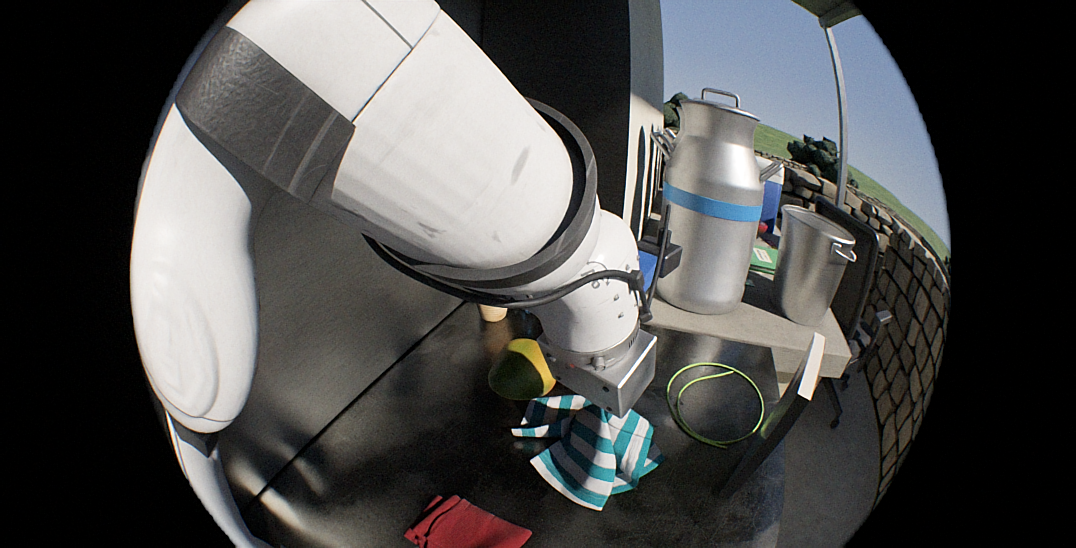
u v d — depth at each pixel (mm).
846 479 604
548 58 553
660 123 1533
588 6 472
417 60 65
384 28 53
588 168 123
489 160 96
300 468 311
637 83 630
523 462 406
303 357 365
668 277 769
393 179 80
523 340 525
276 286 314
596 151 602
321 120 54
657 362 594
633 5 512
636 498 342
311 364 380
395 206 88
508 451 422
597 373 266
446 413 479
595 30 494
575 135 127
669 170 711
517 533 287
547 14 508
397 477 355
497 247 118
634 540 279
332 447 372
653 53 955
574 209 132
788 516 648
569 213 130
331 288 411
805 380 238
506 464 401
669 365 585
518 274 118
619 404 273
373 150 71
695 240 682
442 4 438
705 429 437
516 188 108
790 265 666
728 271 679
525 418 478
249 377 55
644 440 364
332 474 326
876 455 547
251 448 237
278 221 304
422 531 269
